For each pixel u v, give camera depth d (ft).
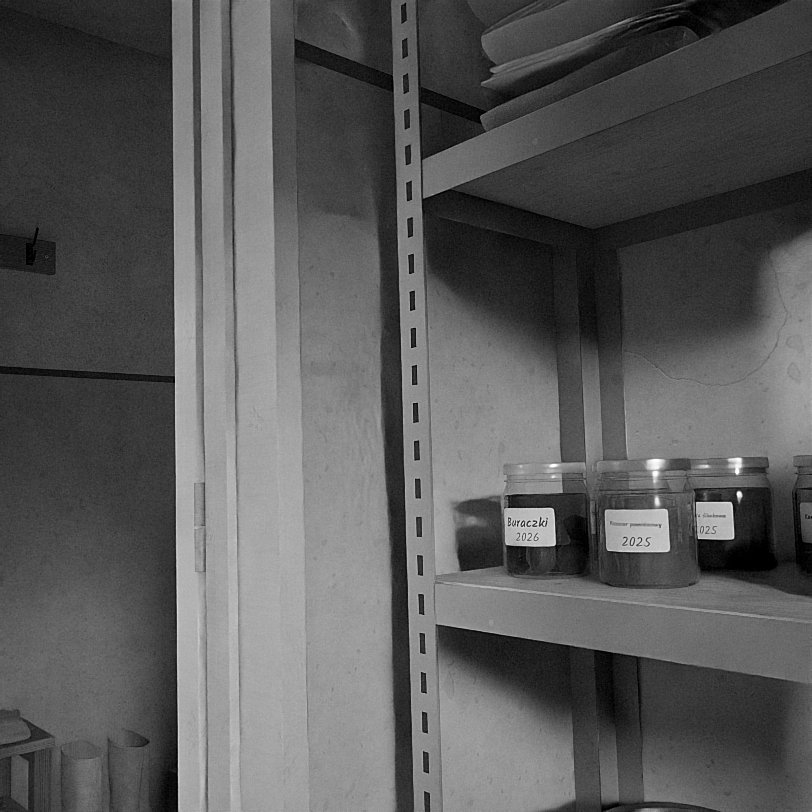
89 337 7.911
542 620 2.417
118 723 7.815
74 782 7.111
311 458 2.890
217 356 3.039
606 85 2.308
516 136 2.544
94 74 8.137
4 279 7.449
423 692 2.758
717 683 3.208
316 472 2.899
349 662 2.931
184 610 3.227
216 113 3.096
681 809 3.114
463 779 3.244
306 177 2.967
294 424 2.857
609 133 2.615
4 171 7.519
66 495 7.660
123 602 7.931
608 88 2.303
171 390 8.414
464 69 3.558
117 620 7.881
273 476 2.819
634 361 3.519
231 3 3.118
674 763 3.330
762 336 3.119
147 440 8.209
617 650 2.230
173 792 7.859
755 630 1.957
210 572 3.109
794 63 2.192
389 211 3.214
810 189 2.979
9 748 6.187
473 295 3.486
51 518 7.558
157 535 8.203
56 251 7.769
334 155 3.057
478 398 3.460
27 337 7.541
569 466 2.719
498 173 2.937
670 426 3.387
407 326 2.870
